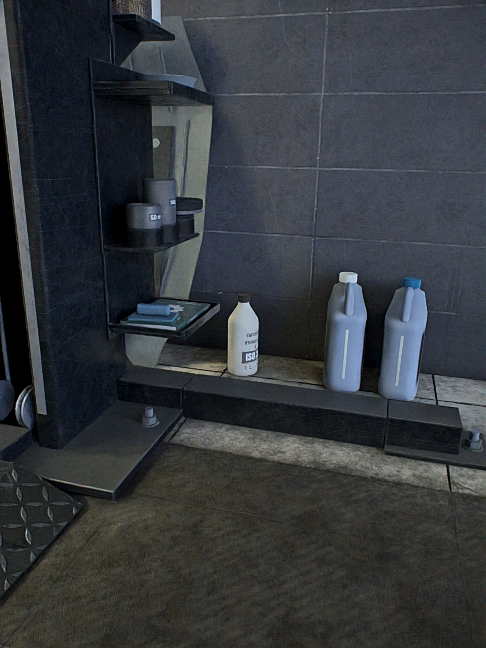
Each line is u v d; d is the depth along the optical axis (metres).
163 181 1.199
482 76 1.330
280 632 0.727
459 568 0.846
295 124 1.484
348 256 1.551
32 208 0.961
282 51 1.438
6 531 0.857
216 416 1.271
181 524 0.934
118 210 1.228
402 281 1.458
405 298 1.349
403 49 1.360
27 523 0.886
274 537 0.907
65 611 0.753
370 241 1.521
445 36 1.327
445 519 0.960
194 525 0.932
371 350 1.614
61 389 1.091
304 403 1.208
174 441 1.193
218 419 1.271
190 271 1.546
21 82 0.897
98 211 1.153
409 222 1.478
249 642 0.711
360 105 1.425
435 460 1.125
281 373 1.573
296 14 1.403
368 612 0.761
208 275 1.688
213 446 1.176
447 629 0.737
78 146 1.063
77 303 1.116
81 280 1.122
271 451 1.160
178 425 1.263
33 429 1.193
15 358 1.304
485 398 1.435
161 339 1.597
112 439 1.158
